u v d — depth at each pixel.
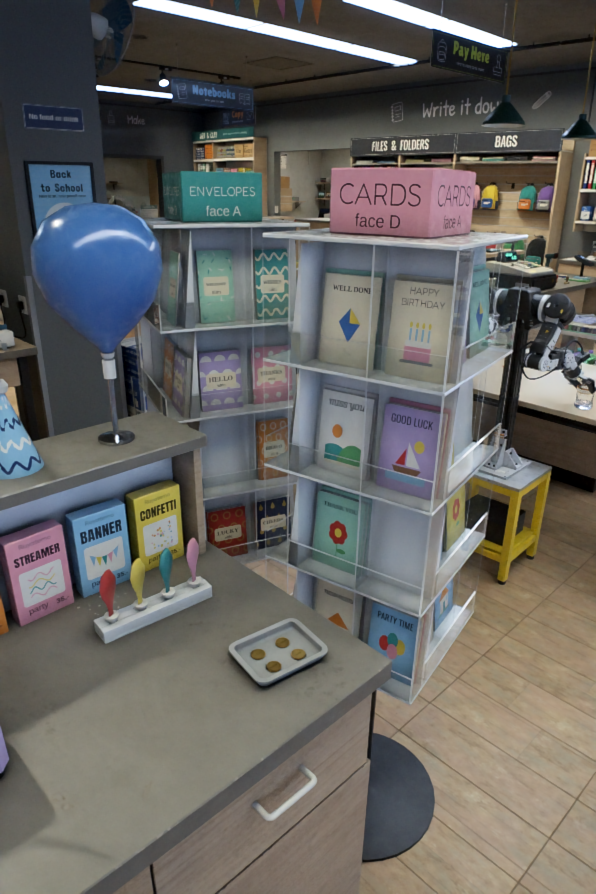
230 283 1.509
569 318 2.345
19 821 0.760
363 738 1.096
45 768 0.833
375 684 1.024
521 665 2.233
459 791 1.753
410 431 1.142
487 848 1.595
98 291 1.002
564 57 6.553
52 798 0.791
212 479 1.690
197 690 0.973
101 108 10.241
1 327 2.819
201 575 1.264
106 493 1.224
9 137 2.630
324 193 13.908
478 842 1.611
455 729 1.961
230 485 1.706
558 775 1.802
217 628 1.112
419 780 1.771
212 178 1.432
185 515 1.332
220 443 1.672
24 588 1.088
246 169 10.814
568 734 1.943
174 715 0.925
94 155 2.906
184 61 7.183
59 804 0.783
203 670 1.014
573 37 5.698
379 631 1.339
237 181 1.457
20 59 2.568
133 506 1.208
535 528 2.817
